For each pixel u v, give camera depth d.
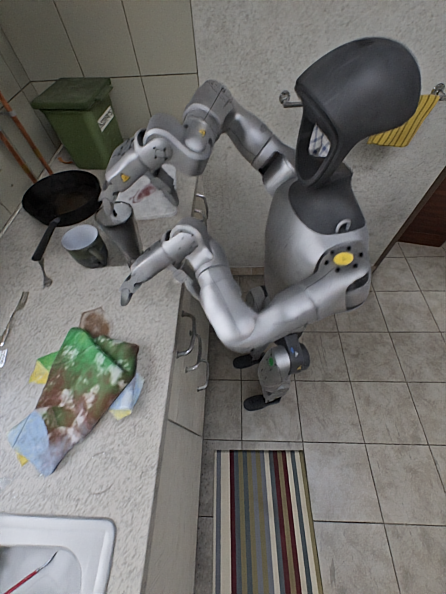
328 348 1.468
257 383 1.382
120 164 0.403
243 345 0.363
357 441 1.216
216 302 0.375
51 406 0.473
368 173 1.134
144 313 0.594
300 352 0.724
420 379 1.354
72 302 0.620
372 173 1.134
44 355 0.549
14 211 0.808
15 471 0.437
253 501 1.110
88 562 0.371
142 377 0.514
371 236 1.455
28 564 0.492
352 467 1.163
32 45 0.793
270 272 0.559
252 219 1.370
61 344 0.561
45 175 0.923
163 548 0.534
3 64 0.770
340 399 1.319
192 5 0.721
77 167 0.941
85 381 0.485
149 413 0.477
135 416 0.475
